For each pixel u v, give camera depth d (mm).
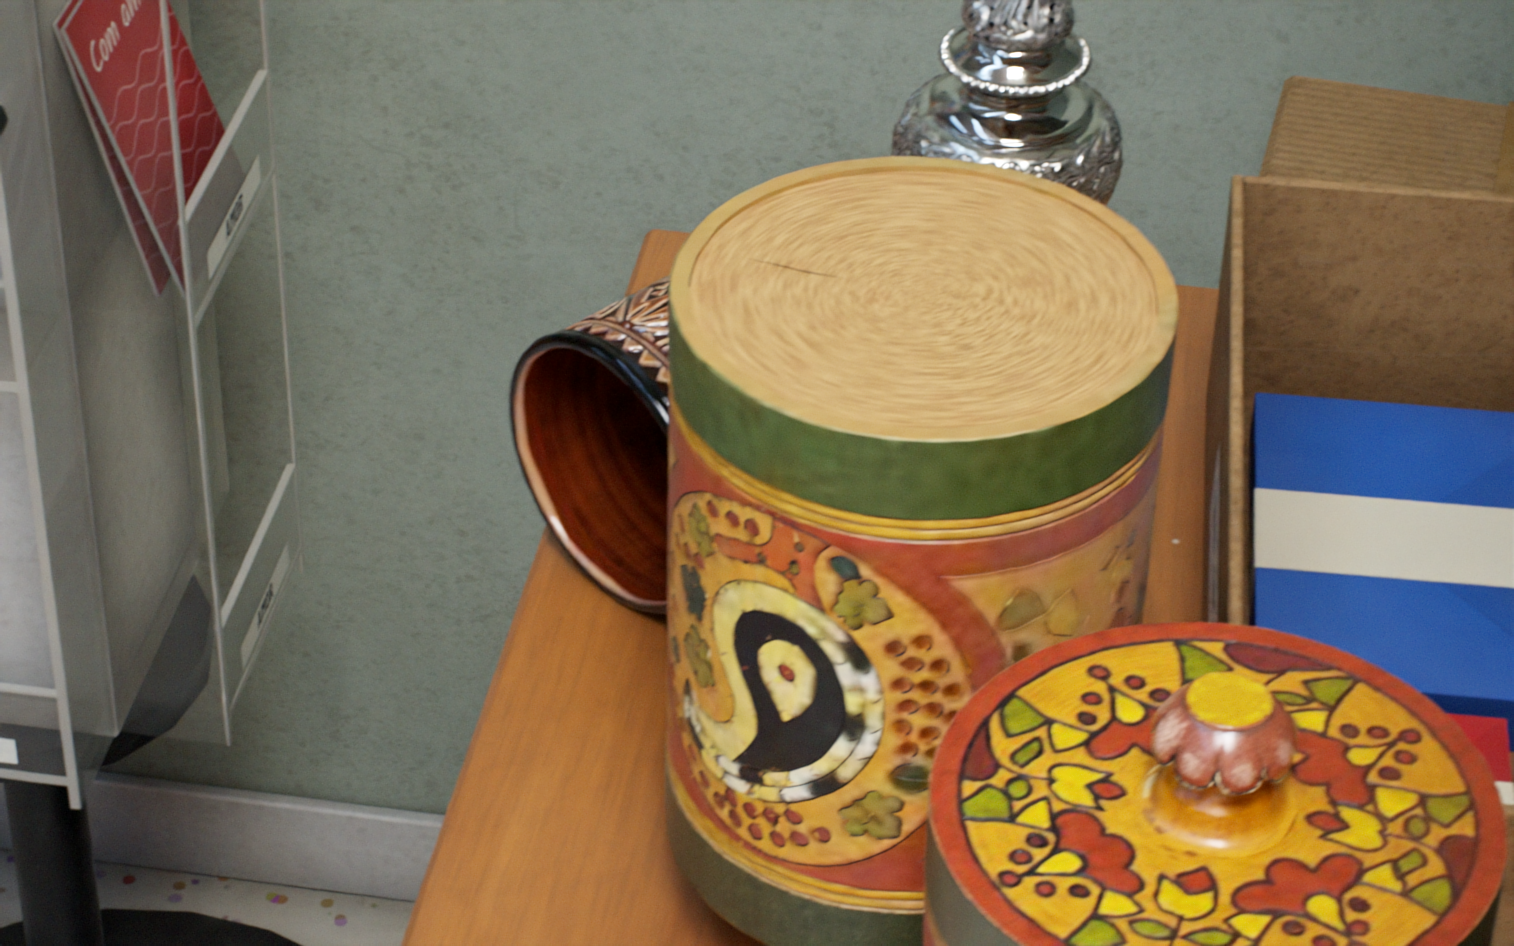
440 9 2000
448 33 2008
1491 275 1299
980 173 1043
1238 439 1162
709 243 1013
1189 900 851
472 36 2007
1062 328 983
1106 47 1946
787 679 1001
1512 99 1924
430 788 2357
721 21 1975
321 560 2255
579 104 2022
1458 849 866
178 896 2408
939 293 995
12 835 2012
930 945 891
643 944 1113
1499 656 1191
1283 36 1924
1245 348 1330
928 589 968
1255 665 920
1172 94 1956
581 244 2079
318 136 2064
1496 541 1240
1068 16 1270
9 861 2432
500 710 1200
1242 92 1948
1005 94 1275
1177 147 1976
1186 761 852
